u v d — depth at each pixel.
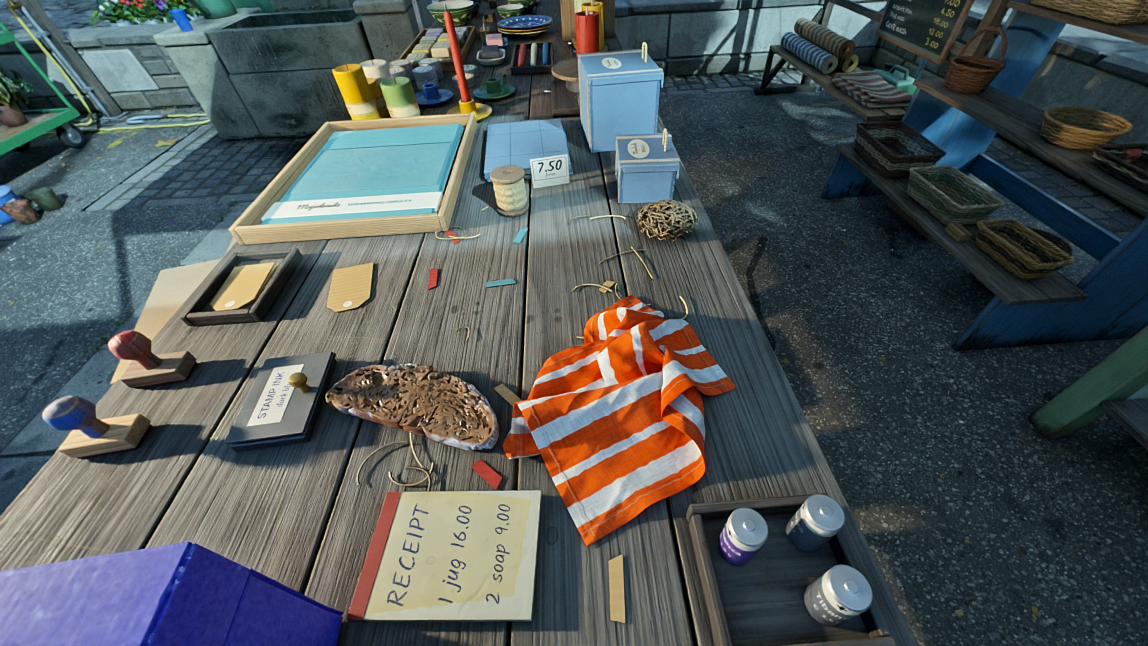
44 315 1.764
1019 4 1.614
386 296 0.554
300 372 0.420
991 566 1.015
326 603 0.318
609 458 0.383
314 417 0.422
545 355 0.476
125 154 2.864
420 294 0.555
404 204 0.677
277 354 0.491
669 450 0.389
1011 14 1.650
